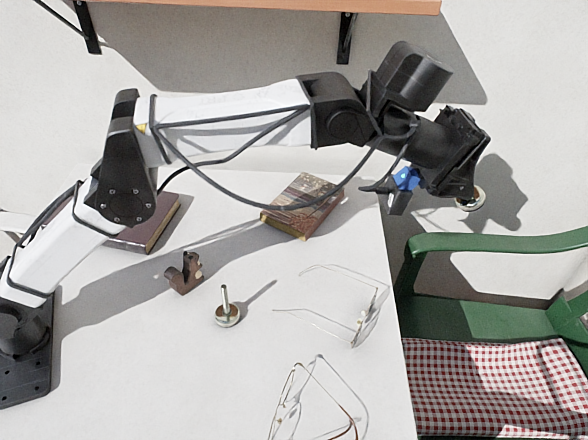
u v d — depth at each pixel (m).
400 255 1.242
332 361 0.653
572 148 0.977
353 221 0.883
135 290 0.740
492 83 0.878
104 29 0.832
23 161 1.057
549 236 0.989
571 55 0.835
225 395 0.610
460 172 0.567
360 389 0.622
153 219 0.830
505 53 0.836
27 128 0.992
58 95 0.931
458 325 1.070
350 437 0.574
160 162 0.453
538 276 1.284
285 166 1.039
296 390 0.618
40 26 0.832
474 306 1.102
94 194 0.463
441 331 1.057
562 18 0.789
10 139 1.014
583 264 1.229
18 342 0.612
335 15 0.799
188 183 0.959
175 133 0.440
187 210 0.893
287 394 0.613
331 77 0.479
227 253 0.809
